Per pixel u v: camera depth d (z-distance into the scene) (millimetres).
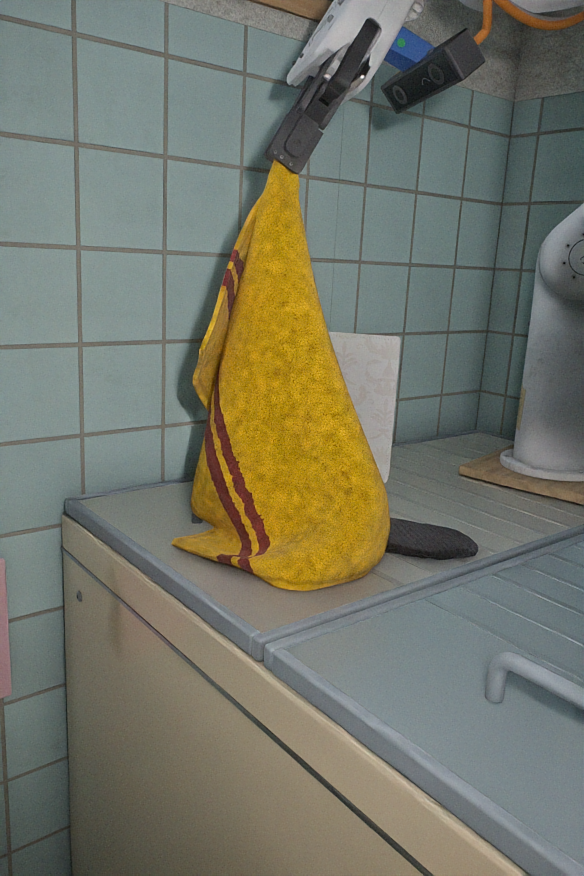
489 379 1203
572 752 412
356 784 437
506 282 1157
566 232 786
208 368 669
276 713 497
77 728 826
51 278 738
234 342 628
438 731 425
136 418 833
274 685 496
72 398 780
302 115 588
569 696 411
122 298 790
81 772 832
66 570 796
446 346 1141
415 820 399
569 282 792
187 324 847
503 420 1191
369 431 884
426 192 1038
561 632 547
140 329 811
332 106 580
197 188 816
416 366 1108
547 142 1075
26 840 868
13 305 721
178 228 812
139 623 659
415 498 846
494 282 1175
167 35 756
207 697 573
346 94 592
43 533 794
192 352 859
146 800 692
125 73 738
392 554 677
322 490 613
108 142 743
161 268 810
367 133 948
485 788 380
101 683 751
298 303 605
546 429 900
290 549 603
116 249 773
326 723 454
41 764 858
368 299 1015
